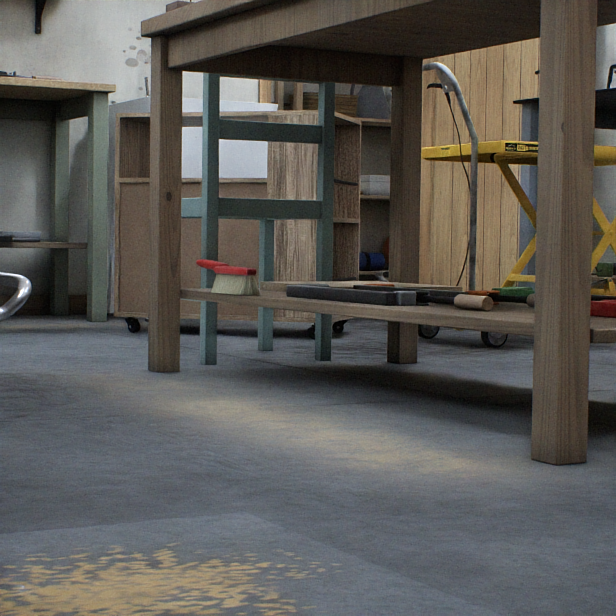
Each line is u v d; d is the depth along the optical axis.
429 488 1.835
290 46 3.494
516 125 6.091
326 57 3.550
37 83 5.083
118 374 3.290
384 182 8.202
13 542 1.475
